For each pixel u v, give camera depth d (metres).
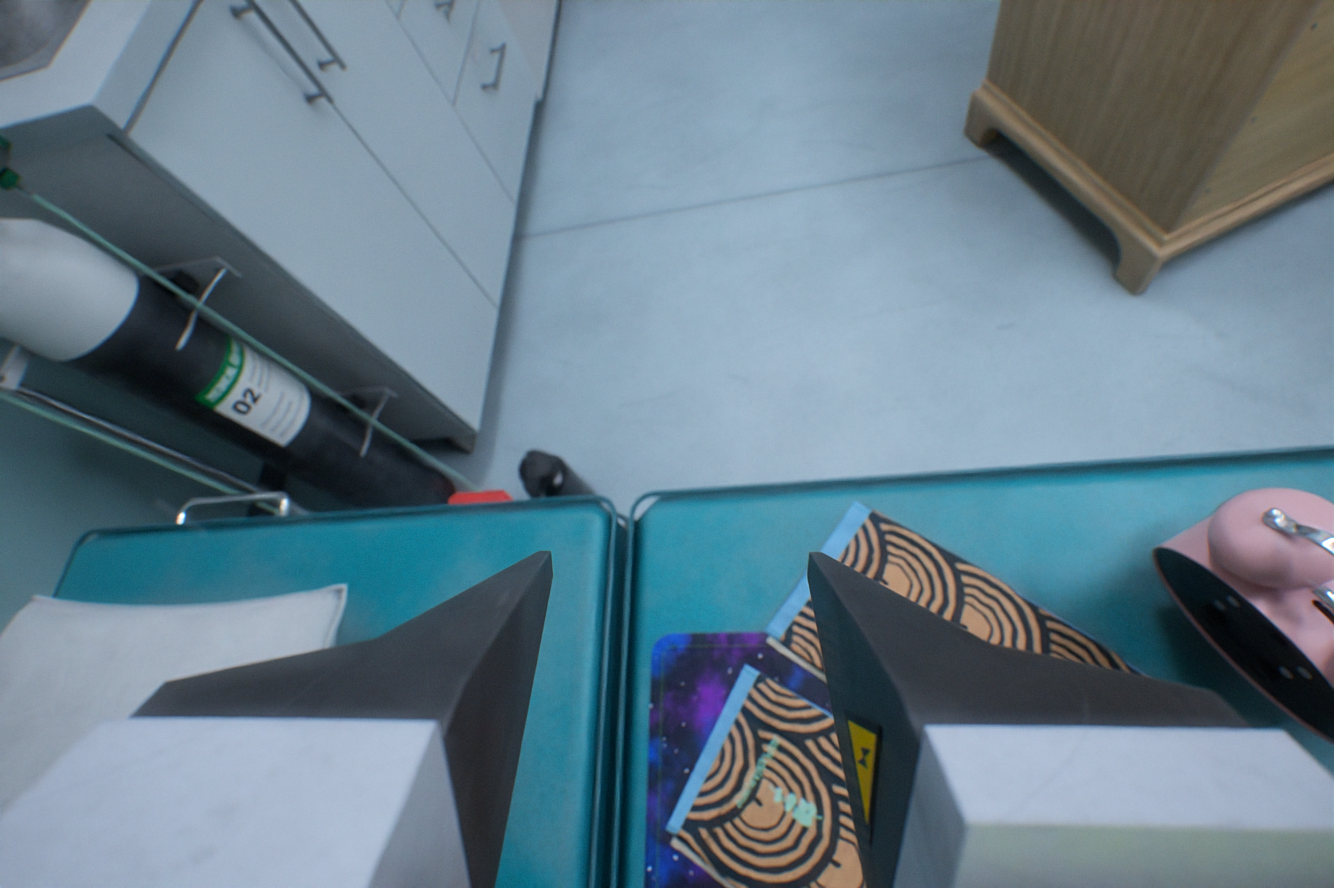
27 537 1.065
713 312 1.455
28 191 0.681
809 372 1.332
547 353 1.527
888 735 0.081
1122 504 0.441
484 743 0.086
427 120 1.260
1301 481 0.420
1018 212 1.365
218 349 0.890
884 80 1.622
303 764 0.065
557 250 1.661
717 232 1.550
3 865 0.056
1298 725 0.370
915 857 0.072
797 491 0.519
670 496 0.550
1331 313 1.124
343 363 1.111
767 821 0.409
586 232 1.661
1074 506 0.448
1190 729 0.069
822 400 1.298
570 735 0.470
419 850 0.065
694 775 0.432
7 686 0.500
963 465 1.174
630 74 1.889
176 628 0.505
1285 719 0.373
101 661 0.495
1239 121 0.910
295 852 0.057
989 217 1.378
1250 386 1.107
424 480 1.323
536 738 0.474
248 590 0.596
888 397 1.265
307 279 0.927
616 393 1.430
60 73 0.702
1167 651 0.400
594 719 0.483
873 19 1.727
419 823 0.065
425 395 1.215
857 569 0.461
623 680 0.486
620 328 1.503
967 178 1.434
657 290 1.522
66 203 0.785
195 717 0.074
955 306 1.311
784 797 0.412
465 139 1.398
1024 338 1.245
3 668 0.515
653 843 0.426
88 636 0.515
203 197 0.777
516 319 1.597
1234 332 1.151
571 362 1.498
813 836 0.399
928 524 0.468
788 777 0.416
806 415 1.294
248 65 0.857
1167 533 0.426
